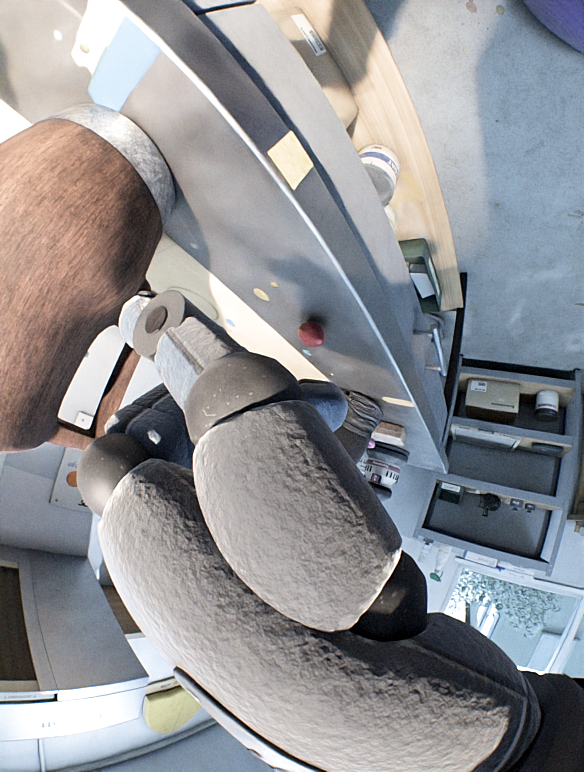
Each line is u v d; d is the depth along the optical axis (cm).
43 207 6.6
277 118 10.3
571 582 98.8
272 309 25.1
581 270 71.5
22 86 5.2
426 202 66.7
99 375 55.1
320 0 22.6
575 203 52.2
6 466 38.6
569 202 53.4
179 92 7.3
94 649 28.1
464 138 55.5
